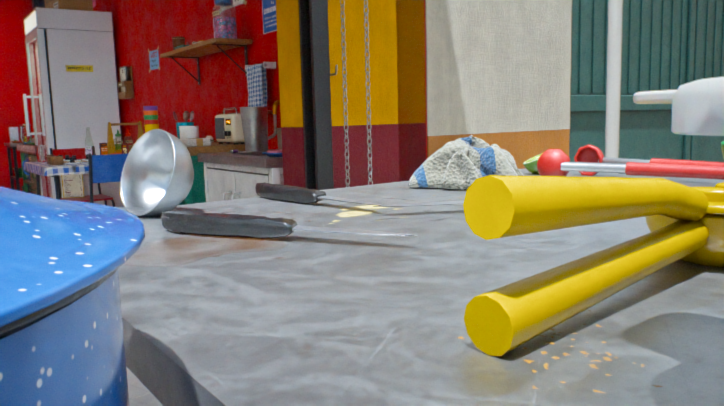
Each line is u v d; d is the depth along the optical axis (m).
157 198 0.516
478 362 0.183
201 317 0.232
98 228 0.141
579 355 0.186
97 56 4.803
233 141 3.121
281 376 0.177
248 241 0.371
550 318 0.192
